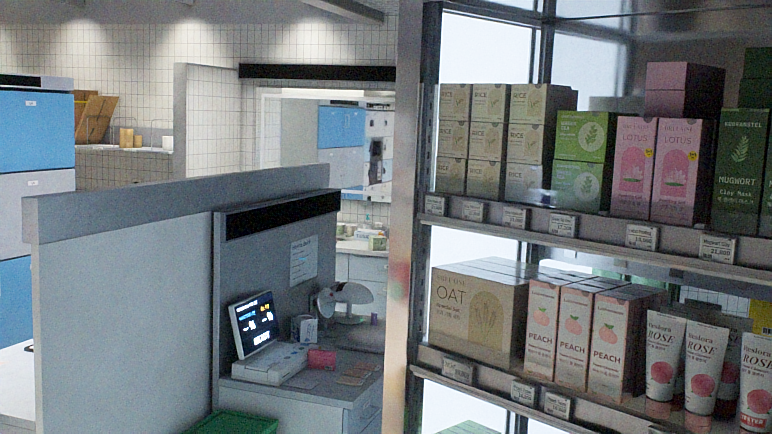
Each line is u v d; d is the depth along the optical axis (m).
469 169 1.324
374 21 5.333
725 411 1.117
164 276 2.648
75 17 6.365
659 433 1.075
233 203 3.049
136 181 6.341
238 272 3.032
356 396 2.824
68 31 6.407
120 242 2.410
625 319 1.137
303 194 3.577
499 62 1.542
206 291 2.914
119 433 2.486
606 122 1.136
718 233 1.006
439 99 1.360
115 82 6.306
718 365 1.043
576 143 1.177
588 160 1.163
